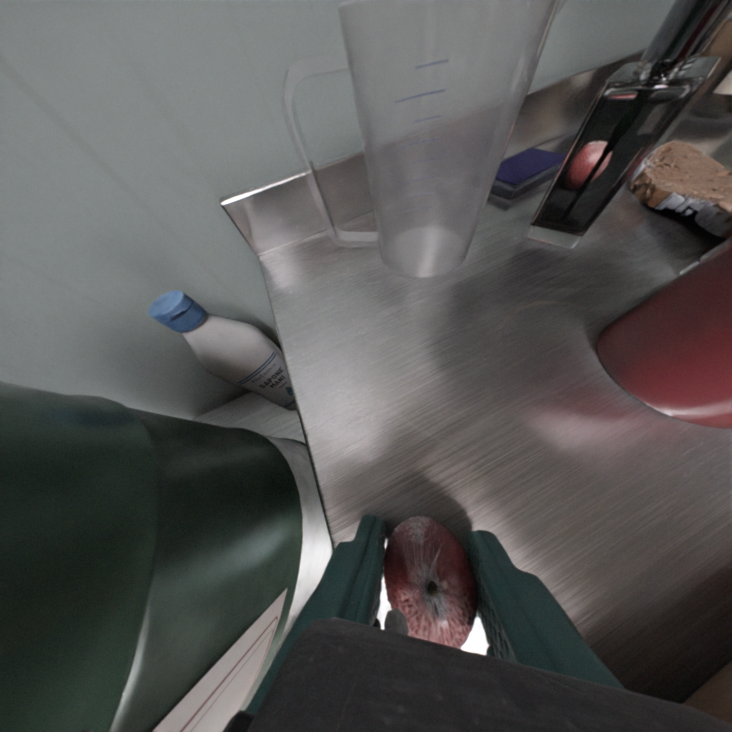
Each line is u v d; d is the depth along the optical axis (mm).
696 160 200
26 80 135
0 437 78
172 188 198
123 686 74
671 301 95
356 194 243
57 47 131
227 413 462
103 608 76
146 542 93
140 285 247
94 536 82
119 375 325
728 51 309
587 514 94
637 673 72
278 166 218
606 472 101
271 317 364
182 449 142
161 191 197
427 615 62
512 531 95
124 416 129
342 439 127
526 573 59
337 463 120
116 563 84
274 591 163
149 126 167
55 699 63
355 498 110
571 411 116
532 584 56
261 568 152
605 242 179
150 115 164
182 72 156
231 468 167
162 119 167
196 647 103
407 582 66
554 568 87
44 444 86
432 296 176
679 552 84
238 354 264
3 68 130
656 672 71
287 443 324
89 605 74
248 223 220
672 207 176
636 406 113
